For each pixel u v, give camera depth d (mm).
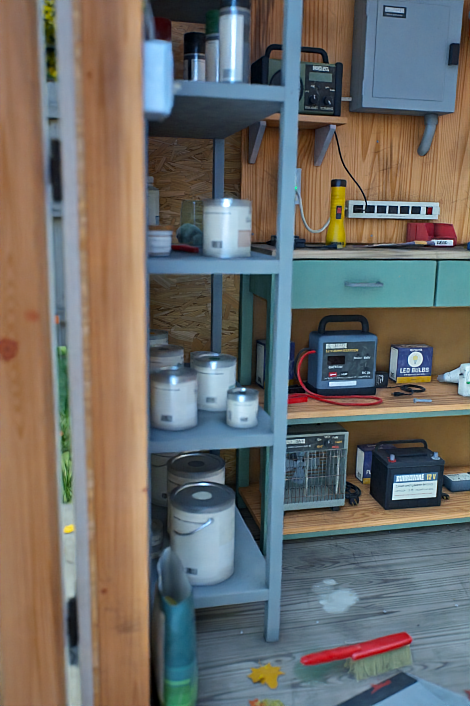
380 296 1845
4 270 927
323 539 2061
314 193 2114
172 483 1733
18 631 1049
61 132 961
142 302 1041
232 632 1595
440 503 2127
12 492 999
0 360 955
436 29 1983
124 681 1177
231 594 1510
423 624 1641
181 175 2111
